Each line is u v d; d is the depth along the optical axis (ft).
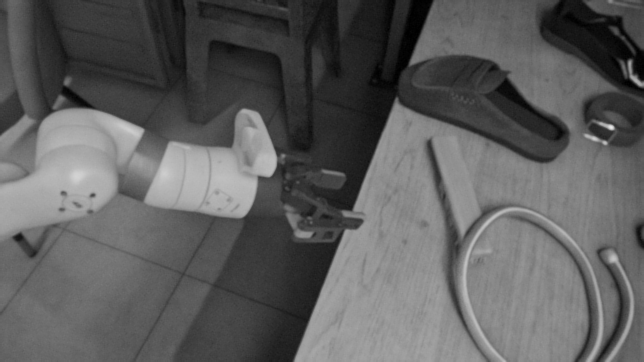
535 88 3.139
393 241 2.499
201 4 5.144
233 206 1.822
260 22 5.012
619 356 2.166
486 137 2.887
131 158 1.750
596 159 2.834
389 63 6.381
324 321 2.260
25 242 4.944
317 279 5.023
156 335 4.660
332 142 6.021
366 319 2.271
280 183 1.884
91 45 6.169
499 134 2.825
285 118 6.213
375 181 2.701
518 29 3.458
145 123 6.098
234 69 6.671
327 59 6.683
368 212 2.590
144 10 5.445
